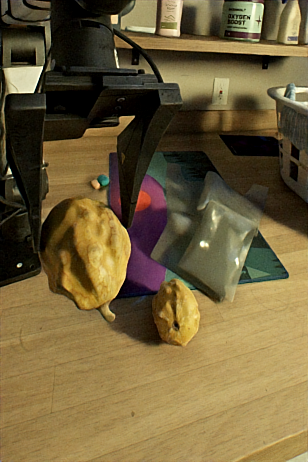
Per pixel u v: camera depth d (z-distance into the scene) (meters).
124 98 0.191
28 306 0.396
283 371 0.344
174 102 0.191
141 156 0.208
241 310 0.414
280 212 0.646
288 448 0.291
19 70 0.454
